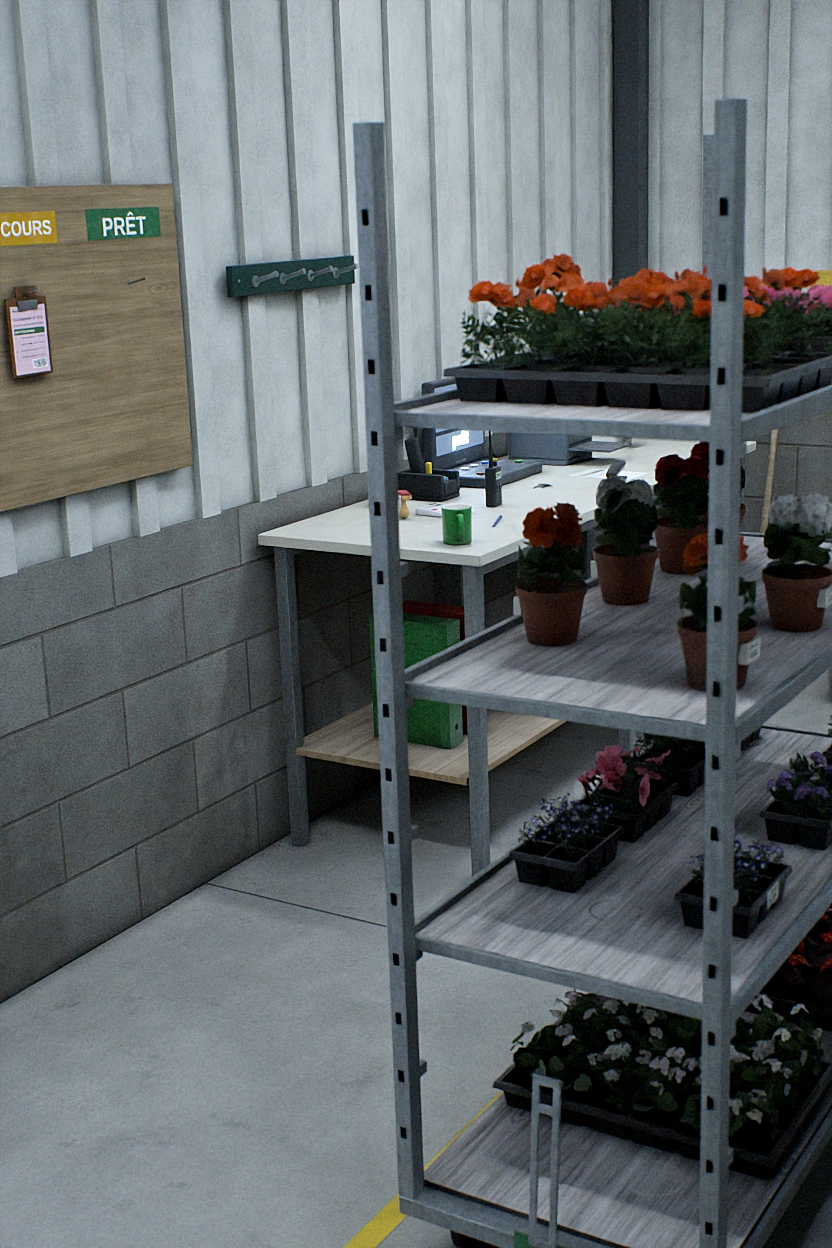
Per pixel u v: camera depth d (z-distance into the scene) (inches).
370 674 197.33
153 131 154.85
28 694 147.43
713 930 88.95
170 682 164.66
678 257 242.47
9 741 146.01
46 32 141.70
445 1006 145.26
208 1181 120.51
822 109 226.22
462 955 100.55
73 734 153.14
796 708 224.16
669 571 124.08
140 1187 120.08
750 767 130.60
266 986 150.15
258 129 168.55
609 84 236.01
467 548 162.60
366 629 195.45
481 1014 143.61
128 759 160.36
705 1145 92.66
